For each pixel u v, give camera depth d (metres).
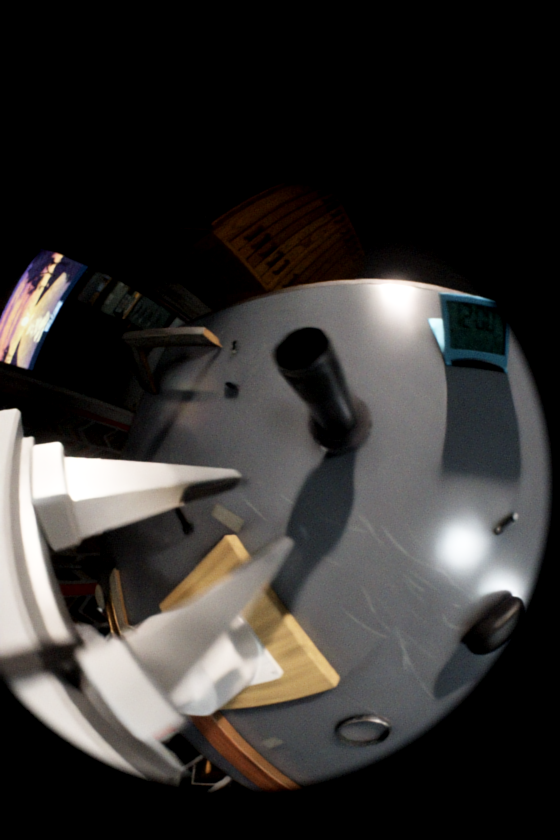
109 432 1.671
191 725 0.224
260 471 0.233
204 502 0.282
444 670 0.067
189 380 0.370
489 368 0.075
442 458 0.119
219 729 0.166
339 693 0.122
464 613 0.078
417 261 0.558
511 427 0.067
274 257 0.646
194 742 0.208
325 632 0.155
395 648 0.110
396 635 0.114
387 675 0.103
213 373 0.325
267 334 0.264
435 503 0.120
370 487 0.159
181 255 0.679
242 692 0.169
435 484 0.122
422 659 0.088
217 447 0.284
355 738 0.082
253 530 0.226
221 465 0.273
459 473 0.107
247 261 0.623
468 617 0.074
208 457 0.292
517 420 0.061
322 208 0.388
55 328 2.858
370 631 0.130
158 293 1.082
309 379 0.085
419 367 0.133
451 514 0.109
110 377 4.470
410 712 0.065
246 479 0.244
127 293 2.470
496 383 0.074
